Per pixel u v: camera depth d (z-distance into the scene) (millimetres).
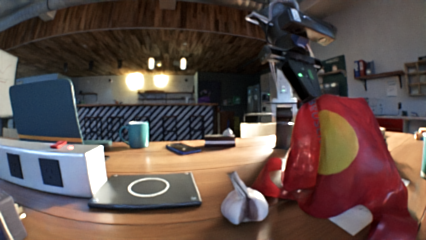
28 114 304
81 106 3774
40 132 332
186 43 3716
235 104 7078
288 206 202
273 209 199
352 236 111
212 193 257
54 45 2622
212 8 3151
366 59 2336
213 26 3162
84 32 2492
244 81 7179
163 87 7114
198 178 320
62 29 2289
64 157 184
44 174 168
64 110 337
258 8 2440
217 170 367
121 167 356
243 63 5503
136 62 4979
